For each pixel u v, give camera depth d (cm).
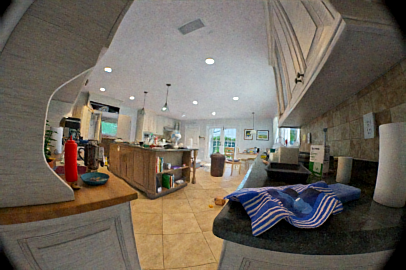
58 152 62.0
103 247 25.1
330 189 20.1
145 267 59.1
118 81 252.1
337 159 37.6
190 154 277.7
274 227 16.4
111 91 311.2
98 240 24.4
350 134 37.8
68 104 82.0
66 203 19.5
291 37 46.2
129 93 336.3
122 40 125.4
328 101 49.4
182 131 786.9
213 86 280.4
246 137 581.6
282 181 43.9
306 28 26.5
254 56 153.9
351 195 15.8
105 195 31.2
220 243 96.7
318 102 54.8
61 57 17.6
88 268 17.6
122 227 33.3
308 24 24.0
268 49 130.7
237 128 610.1
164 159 234.2
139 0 71.3
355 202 14.6
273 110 407.1
